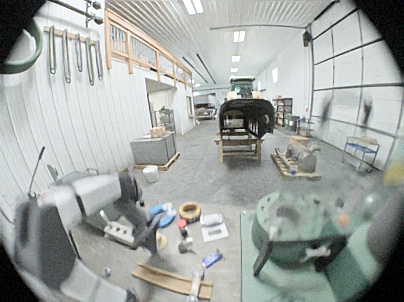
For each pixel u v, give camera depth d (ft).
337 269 0.655
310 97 15.853
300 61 16.424
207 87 75.924
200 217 2.000
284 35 15.756
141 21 11.850
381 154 5.345
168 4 9.709
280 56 23.711
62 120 4.768
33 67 2.750
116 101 8.510
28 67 2.339
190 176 8.795
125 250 1.435
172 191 7.284
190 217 1.902
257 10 10.767
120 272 1.125
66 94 4.719
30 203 0.326
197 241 1.607
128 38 7.988
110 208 1.886
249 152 12.120
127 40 8.029
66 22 3.356
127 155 10.084
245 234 1.549
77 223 1.783
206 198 6.500
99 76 6.413
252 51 24.467
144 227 1.115
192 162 11.013
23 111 2.803
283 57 22.363
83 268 0.425
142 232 1.022
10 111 2.253
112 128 8.381
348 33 5.791
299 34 14.139
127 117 9.866
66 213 0.435
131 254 1.388
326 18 7.650
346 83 8.274
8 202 2.136
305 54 14.474
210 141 16.998
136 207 1.124
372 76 5.091
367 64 5.195
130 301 0.625
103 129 7.599
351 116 8.462
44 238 0.267
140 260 1.318
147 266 1.200
